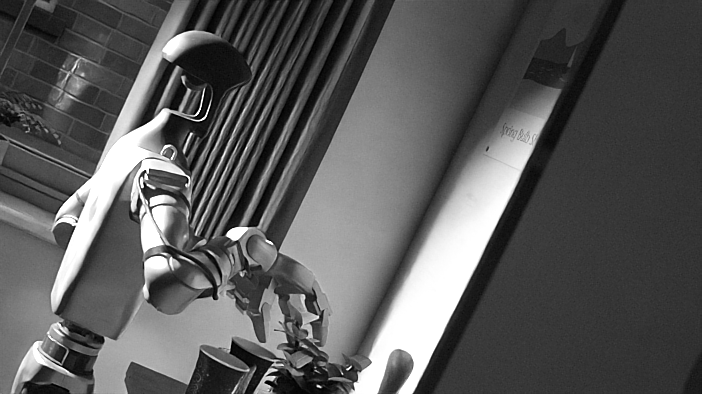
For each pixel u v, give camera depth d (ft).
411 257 9.939
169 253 6.642
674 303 2.052
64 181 9.988
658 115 2.333
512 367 2.433
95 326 7.415
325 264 9.961
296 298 7.521
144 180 6.958
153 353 9.804
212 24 9.209
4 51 9.774
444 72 9.907
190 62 7.340
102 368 9.743
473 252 9.011
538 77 9.217
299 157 9.465
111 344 9.728
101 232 7.242
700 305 1.987
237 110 9.284
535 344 2.392
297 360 6.492
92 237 7.254
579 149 2.551
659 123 2.319
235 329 9.901
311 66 9.339
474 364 2.573
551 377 2.294
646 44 2.479
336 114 9.636
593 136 2.522
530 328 2.434
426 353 9.011
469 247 9.101
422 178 10.006
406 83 9.862
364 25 9.558
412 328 9.389
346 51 9.362
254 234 7.153
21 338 9.584
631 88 2.463
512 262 2.609
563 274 2.407
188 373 9.883
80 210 8.159
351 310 10.061
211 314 9.845
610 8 2.679
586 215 2.421
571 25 9.079
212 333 9.870
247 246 7.109
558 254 2.455
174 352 9.835
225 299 9.849
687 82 2.289
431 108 9.932
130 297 7.345
